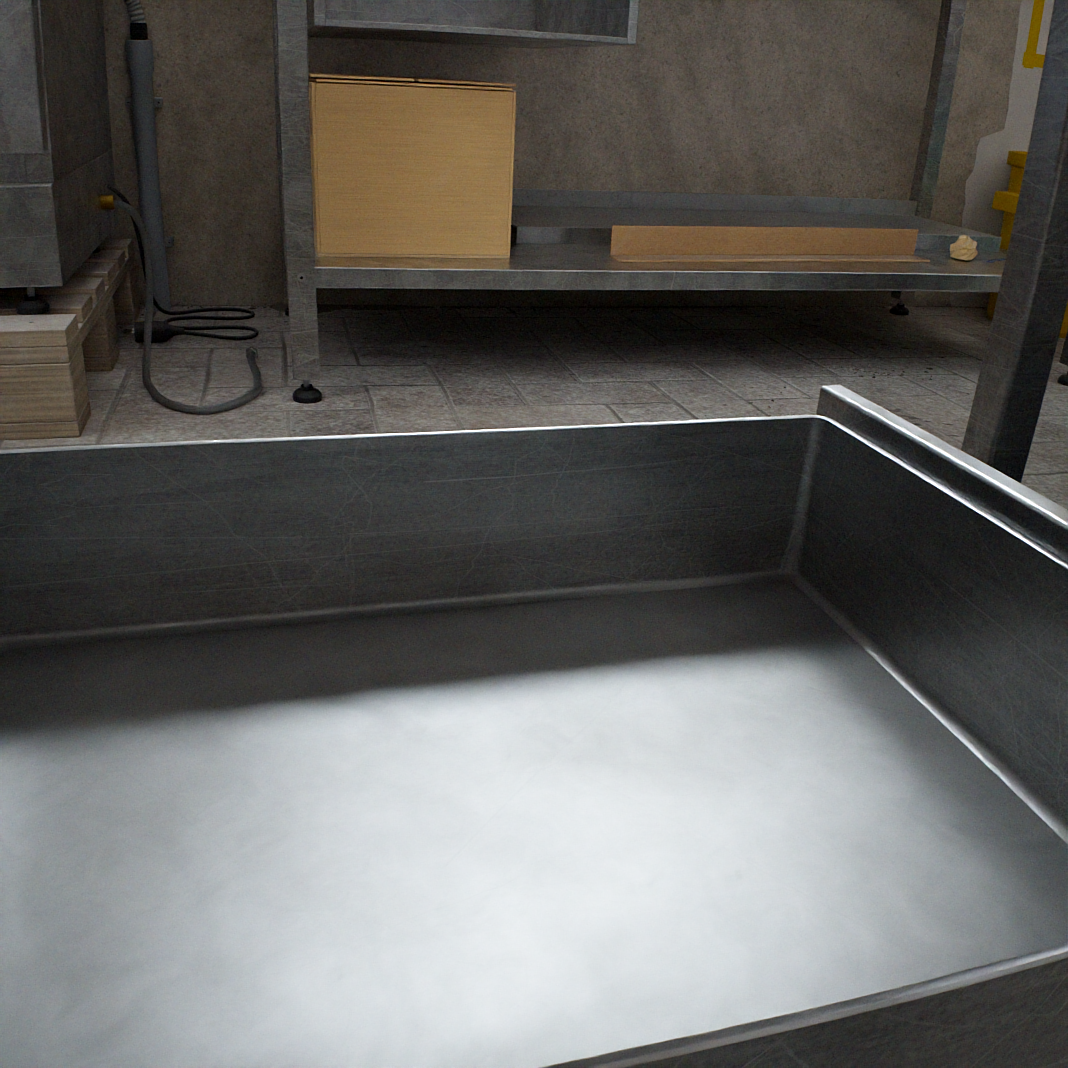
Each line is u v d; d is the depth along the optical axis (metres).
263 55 1.869
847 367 1.856
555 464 0.582
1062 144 0.534
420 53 1.935
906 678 0.548
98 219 1.573
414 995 0.348
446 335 1.924
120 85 1.829
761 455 0.617
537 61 1.993
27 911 0.370
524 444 0.571
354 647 0.554
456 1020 0.339
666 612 0.607
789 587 0.646
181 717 0.489
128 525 0.531
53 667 0.523
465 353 1.808
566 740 0.485
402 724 0.491
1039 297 0.571
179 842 0.410
